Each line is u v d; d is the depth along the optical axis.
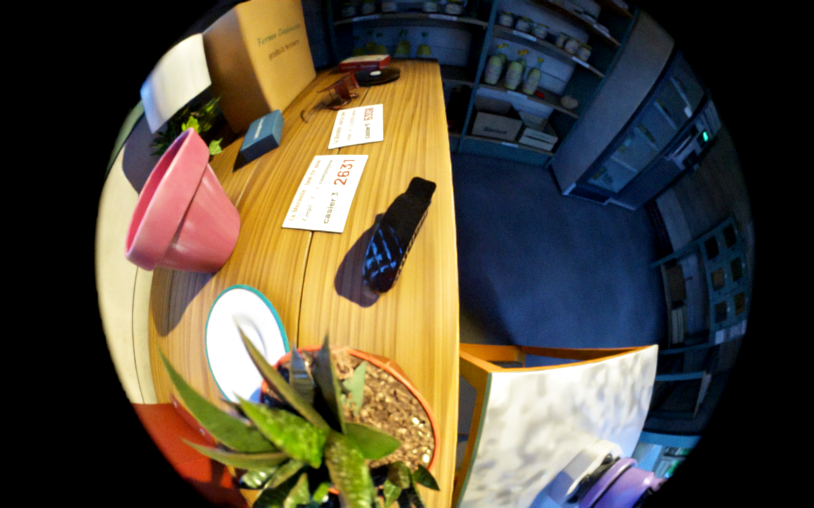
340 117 0.237
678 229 1.041
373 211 0.185
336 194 0.187
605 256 1.231
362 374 0.064
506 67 0.920
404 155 0.214
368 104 0.255
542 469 0.147
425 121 0.242
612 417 0.170
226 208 0.138
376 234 0.137
